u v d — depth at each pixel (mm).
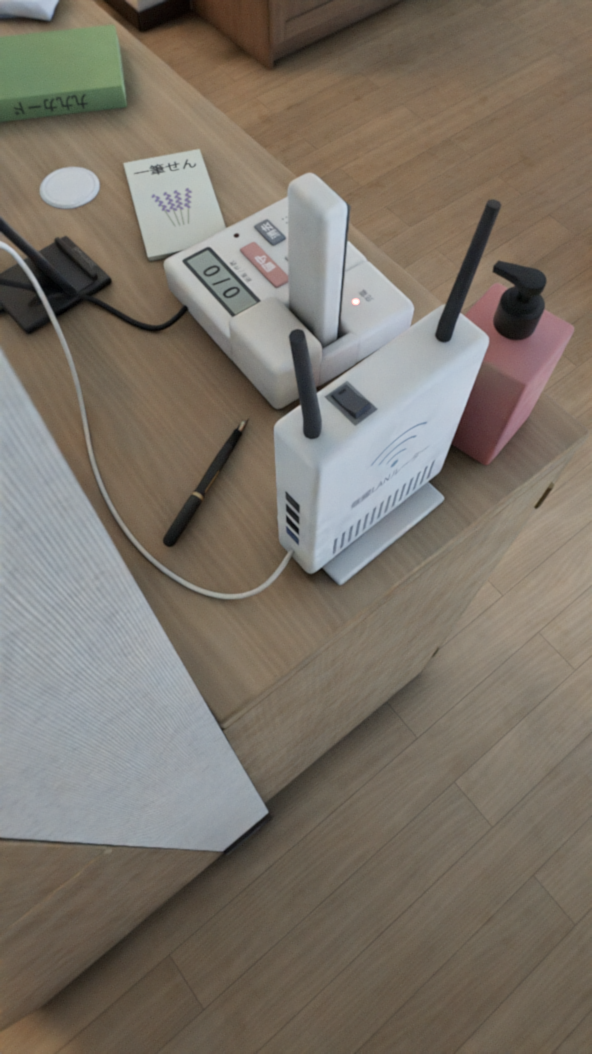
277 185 808
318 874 1322
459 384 493
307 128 2227
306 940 1276
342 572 595
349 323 664
